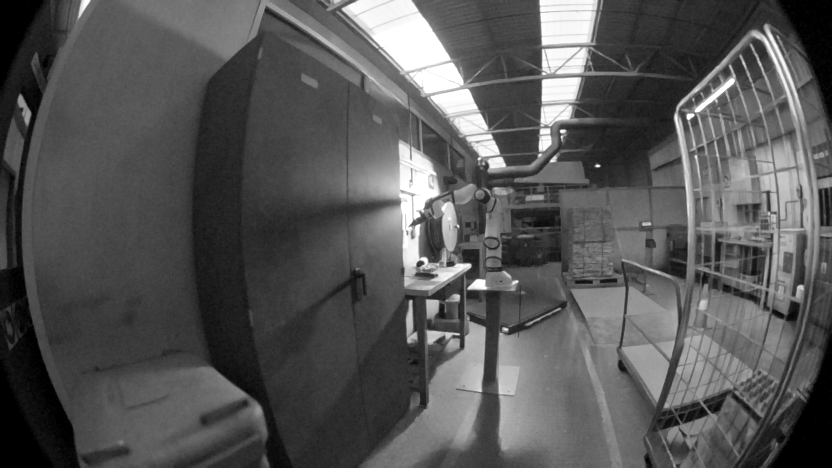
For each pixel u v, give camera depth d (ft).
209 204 2.496
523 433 3.889
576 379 5.334
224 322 2.423
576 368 5.856
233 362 2.416
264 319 2.300
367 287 3.981
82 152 1.229
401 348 4.870
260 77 2.230
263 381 2.156
